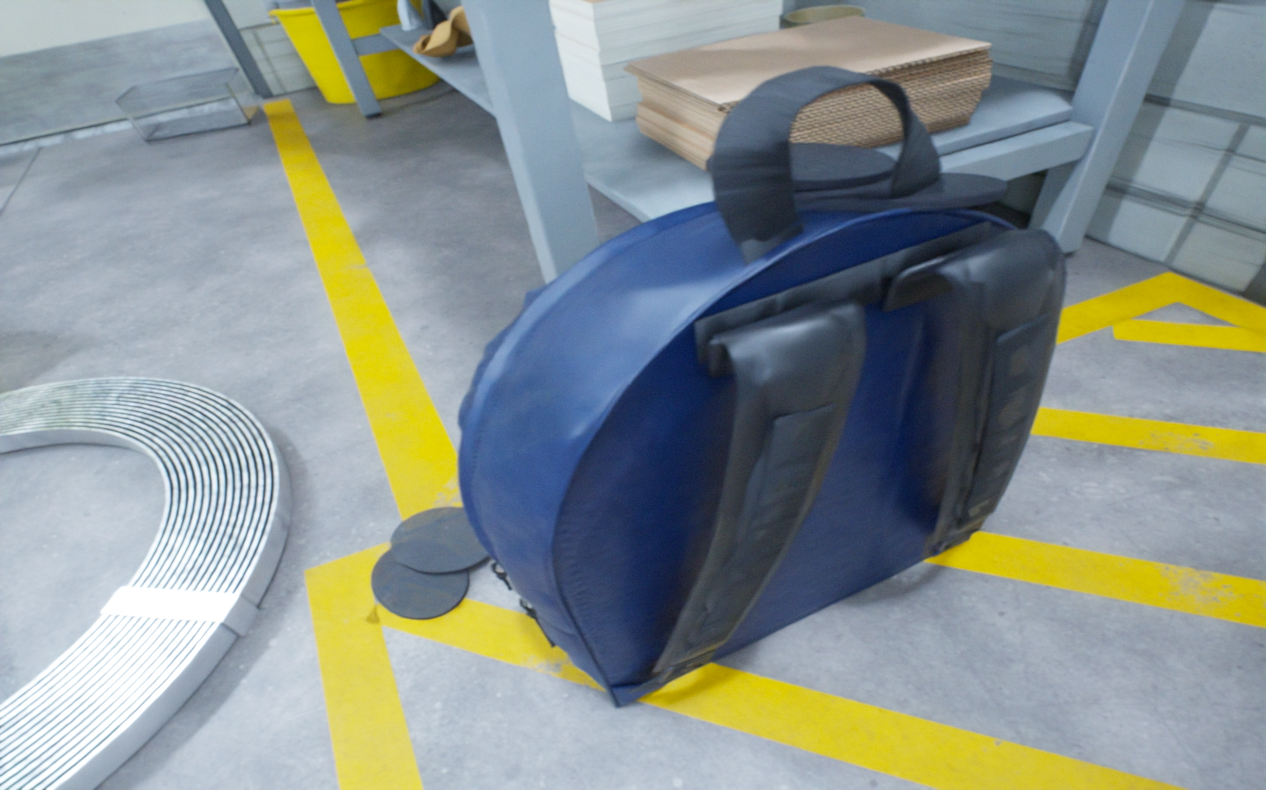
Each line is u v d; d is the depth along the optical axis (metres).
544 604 0.357
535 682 0.507
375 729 0.493
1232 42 0.664
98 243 1.285
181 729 0.511
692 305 0.254
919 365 0.339
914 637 0.500
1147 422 0.634
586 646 0.395
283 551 0.636
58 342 1.002
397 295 0.992
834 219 0.258
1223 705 0.440
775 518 0.293
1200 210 0.763
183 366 0.909
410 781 0.462
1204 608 0.490
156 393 0.819
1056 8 0.797
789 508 0.292
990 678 0.470
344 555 0.623
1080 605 0.504
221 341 0.949
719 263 0.261
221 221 1.299
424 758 0.473
